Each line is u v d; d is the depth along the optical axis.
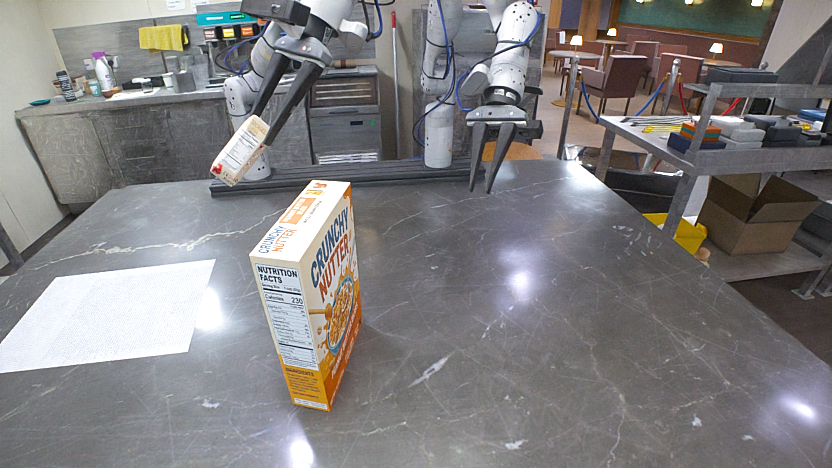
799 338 1.558
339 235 0.552
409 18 2.862
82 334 0.695
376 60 3.005
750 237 1.724
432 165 1.258
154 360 0.646
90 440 0.510
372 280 0.843
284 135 2.595
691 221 2.088
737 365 0.592
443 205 1.131
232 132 2.548
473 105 2.758
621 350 0.641
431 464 0.490
